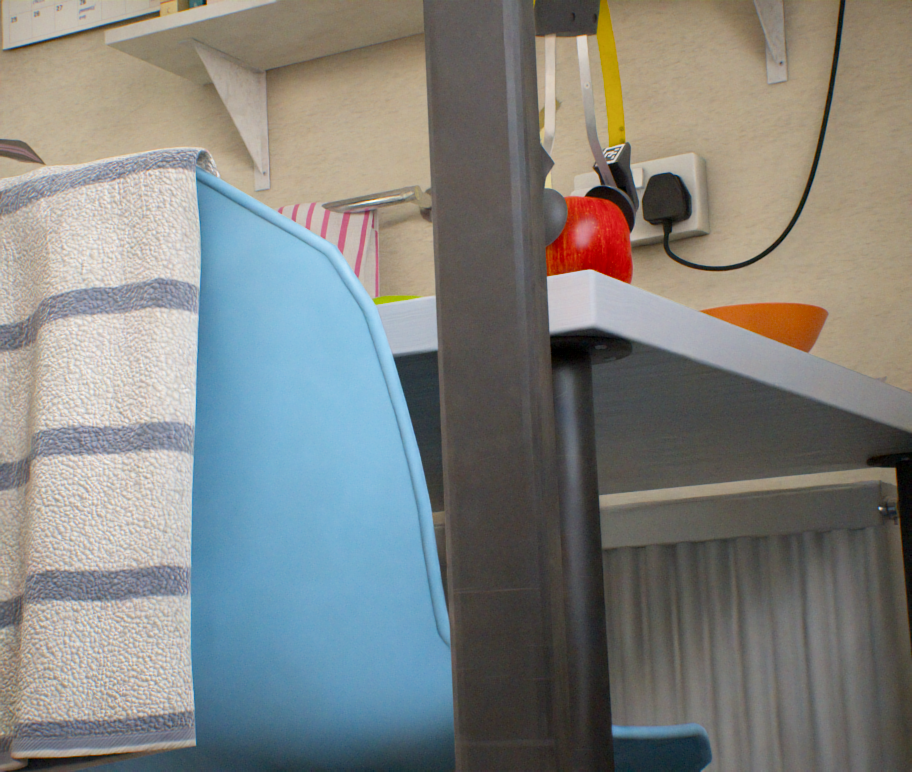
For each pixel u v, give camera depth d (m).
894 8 2.122
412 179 2.398
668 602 2.068
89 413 1.172
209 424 1.214
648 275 2.228
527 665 0.719
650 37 2.260
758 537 2.025
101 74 2.660
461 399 0.738
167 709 1.137
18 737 1.145
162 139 2.597
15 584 1.210
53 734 1.137
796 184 2.153
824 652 1.977
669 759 1.489
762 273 2.160
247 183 2.521
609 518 2.106
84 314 1.185
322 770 1.260
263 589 1.213
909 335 2.073
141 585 1.145
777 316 1.597
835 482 2.094
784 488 2.121
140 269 1.185
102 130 2.649
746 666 2.014
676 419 1.573
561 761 0.721
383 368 1.186
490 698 0.720
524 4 0.767
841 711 1.966
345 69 2.465
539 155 0.775
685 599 2.055
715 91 2.213
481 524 0.730
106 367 1.179
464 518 0.732
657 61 2.252
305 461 1.199
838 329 2.111
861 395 1.601
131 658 1.142
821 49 2.157
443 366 0.742
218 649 1.228
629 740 1.331
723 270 2.135
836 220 2.126
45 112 2.702
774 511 2.016
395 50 2.431
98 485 1.160
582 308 1.191
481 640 0.724
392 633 1.211
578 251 1.268
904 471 1.865
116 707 1.140
